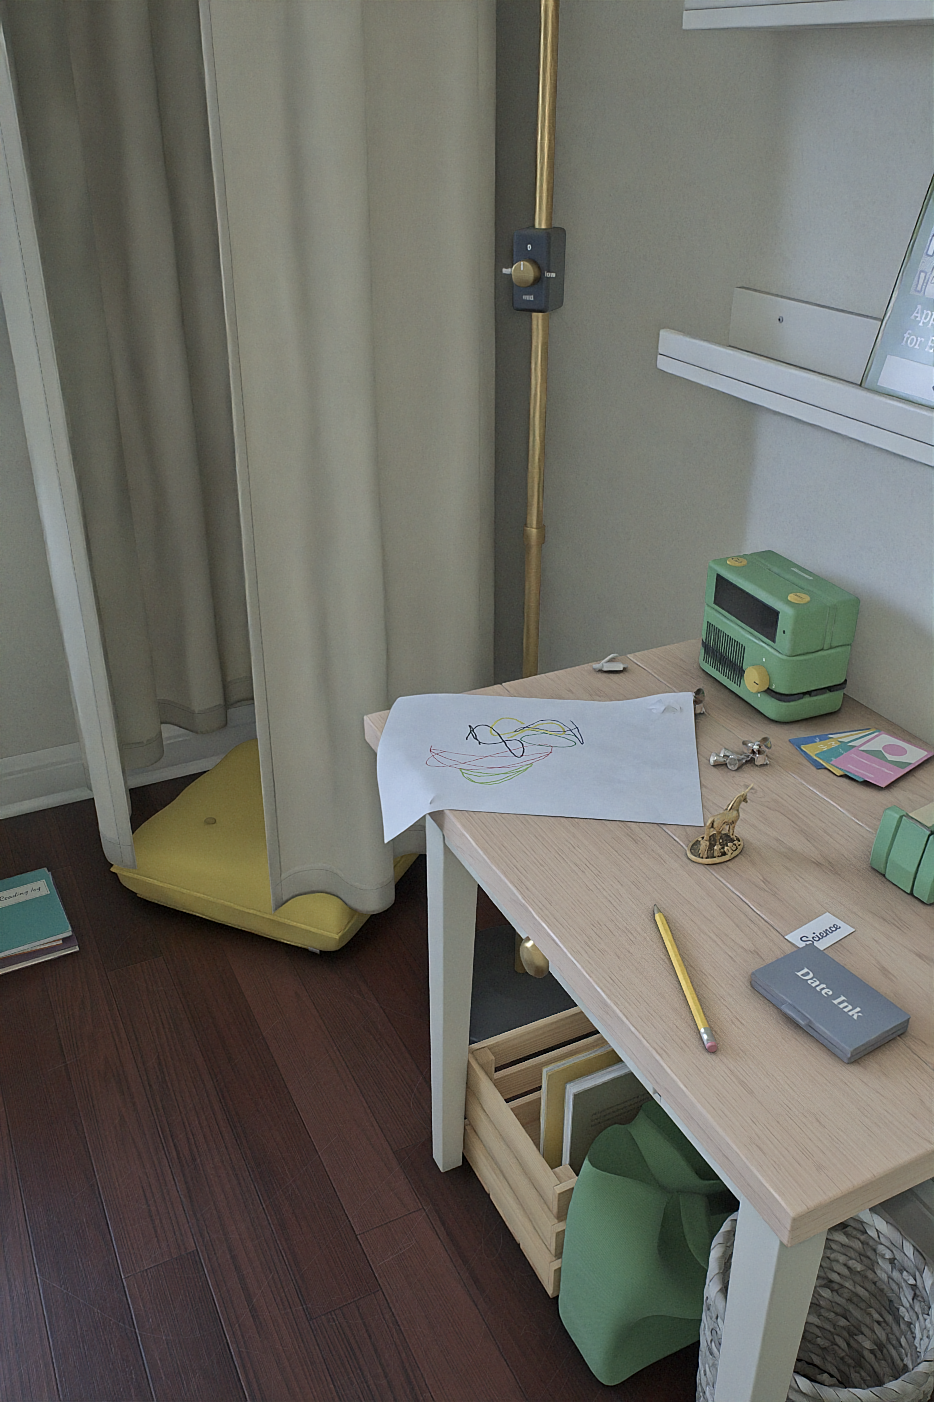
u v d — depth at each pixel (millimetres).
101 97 1617
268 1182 1391
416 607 1567
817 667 1120
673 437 1409
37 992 1678
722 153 1228
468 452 1462
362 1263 1297
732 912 889
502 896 936
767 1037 774
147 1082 1529
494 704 1178
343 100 1164
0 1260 1301
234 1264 1296
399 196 1329
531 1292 1266
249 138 1225
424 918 1822
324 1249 1312
